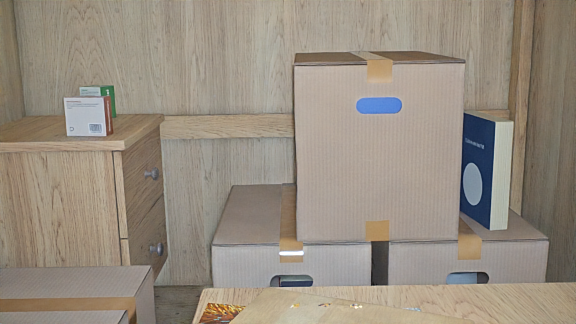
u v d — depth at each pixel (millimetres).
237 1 1721
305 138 1182
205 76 1767
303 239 1227
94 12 1728
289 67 1761
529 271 1241
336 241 1228
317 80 1157
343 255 1231
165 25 1736
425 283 1243
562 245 1520
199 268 1895
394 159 1187
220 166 1825
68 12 1728
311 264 1235
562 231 1518
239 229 1315
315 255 1231
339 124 1174
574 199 1451
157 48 1750
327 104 1166
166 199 1847
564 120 1497
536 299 794
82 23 1735
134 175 1396
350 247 1228
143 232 1471
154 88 1775
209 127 1779
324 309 767
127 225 1329
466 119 1354
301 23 1734
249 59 1756
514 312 759
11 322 909
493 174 1245
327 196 1206
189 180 1834
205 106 1786
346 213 1212
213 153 1816
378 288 836
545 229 1620
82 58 1756
